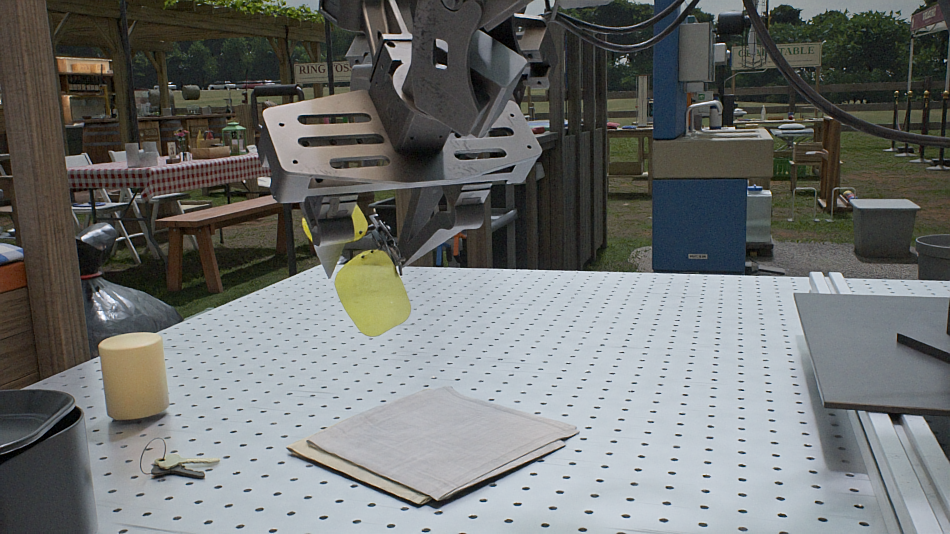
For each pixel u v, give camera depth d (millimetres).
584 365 910
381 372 910
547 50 567
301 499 622
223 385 885
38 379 1068
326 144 441
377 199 9726
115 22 11112
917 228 6437
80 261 1519
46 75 1006
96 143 12320
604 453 684
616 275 1361
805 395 799
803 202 8212
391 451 681
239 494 634
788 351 935
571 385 849
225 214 5156
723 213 3660
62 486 545
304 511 604
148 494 639
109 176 5108
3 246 1047
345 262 3022
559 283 1317
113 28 11138
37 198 1010
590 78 5386
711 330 1028
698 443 698
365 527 578
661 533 557
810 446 688
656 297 1205
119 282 5462
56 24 13513
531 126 4853
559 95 4430
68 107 14321
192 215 5136
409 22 457
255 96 2211
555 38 4379
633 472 648
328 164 413
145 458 706
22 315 1041
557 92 4430
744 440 703
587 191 5400
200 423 780
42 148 1003
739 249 3669
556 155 4497
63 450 545
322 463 680
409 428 727
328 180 427
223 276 5551
